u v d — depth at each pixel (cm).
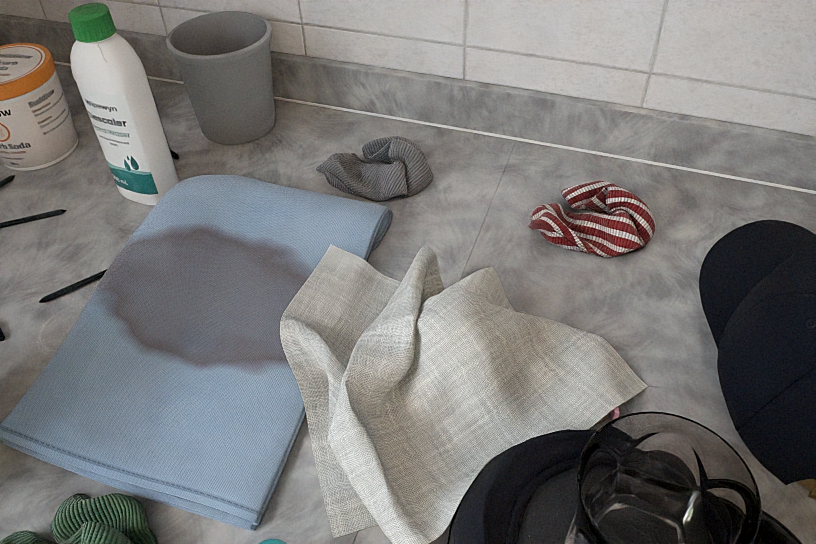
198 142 81.3
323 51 82.3
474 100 78.5
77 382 52.7
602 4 67.6
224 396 53.3
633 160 76.6
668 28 67.0
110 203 73.5
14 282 65.2
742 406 49.8
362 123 83.3
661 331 59.1
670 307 61.0
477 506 42.6
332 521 47.3
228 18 79.6
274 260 63.0
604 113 74.2
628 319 60.2
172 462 49.6
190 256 61.1
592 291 62.7
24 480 50.3
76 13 60.0
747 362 49.2
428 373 52.3
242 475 49.1
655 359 57.0
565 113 75.8
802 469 46.3
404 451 50.5
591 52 71.4
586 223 67.8
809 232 63.8
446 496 47.8
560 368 55.2
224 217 64.8
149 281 58.3
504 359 52.8
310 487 49.5
